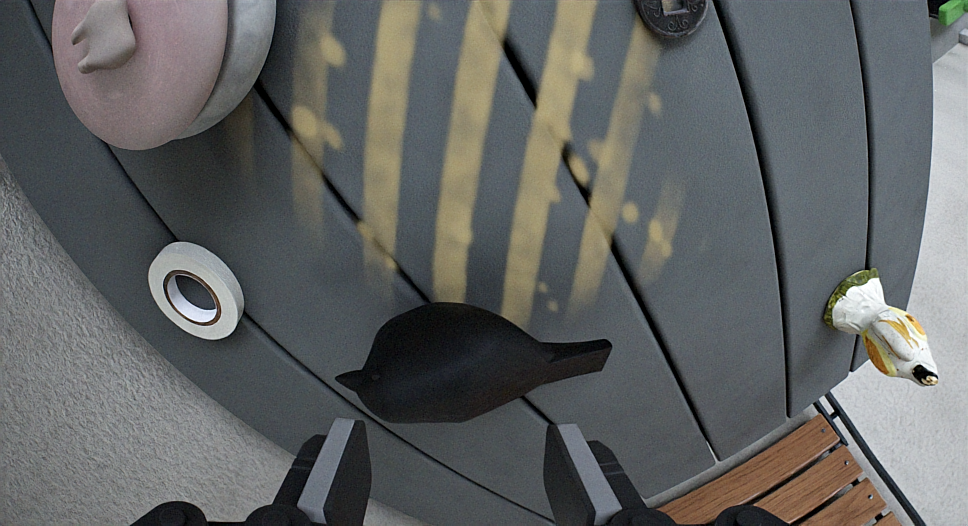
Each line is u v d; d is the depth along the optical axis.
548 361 0.154
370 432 0.204
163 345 0.153
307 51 0.118
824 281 0.228
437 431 0.213
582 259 0.176
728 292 0.207
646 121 0.154
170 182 0.123
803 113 0.168
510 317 0.183
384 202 0.147
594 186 0.162
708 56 0.147
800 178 0.184
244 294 0.151
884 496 0.322
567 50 0.136
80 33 0.052
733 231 0.188
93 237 0.121
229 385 0.172
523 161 0.152
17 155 0.092
